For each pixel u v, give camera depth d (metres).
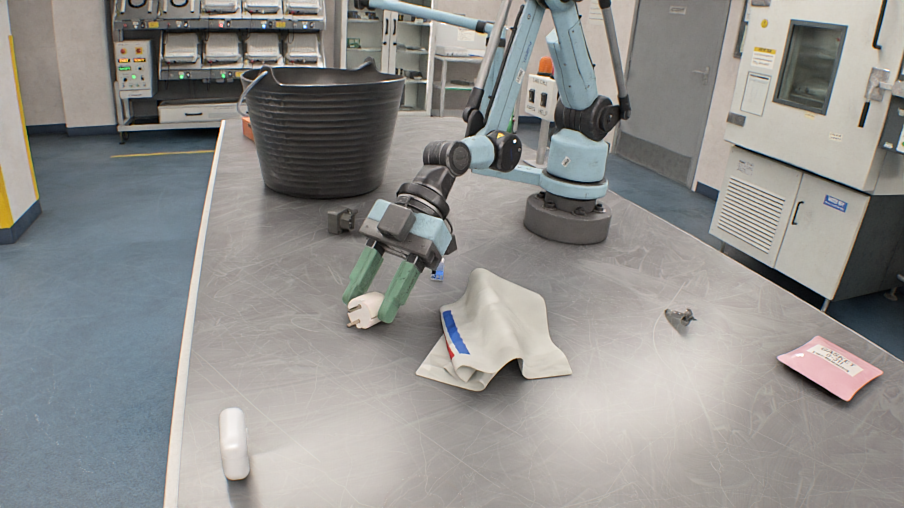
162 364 1.832
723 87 4.149
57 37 4.426
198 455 0.423
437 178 0.659
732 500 0.419
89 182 3.599
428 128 1.742
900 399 0.556
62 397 1.600
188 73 4.661
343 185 1.022
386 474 0.429
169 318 2.108
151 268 2.488
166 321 2.086
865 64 2.081
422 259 0.640
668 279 0.821
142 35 4.681
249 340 0.585
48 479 1.295
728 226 3.055
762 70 2.621
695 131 4.508
